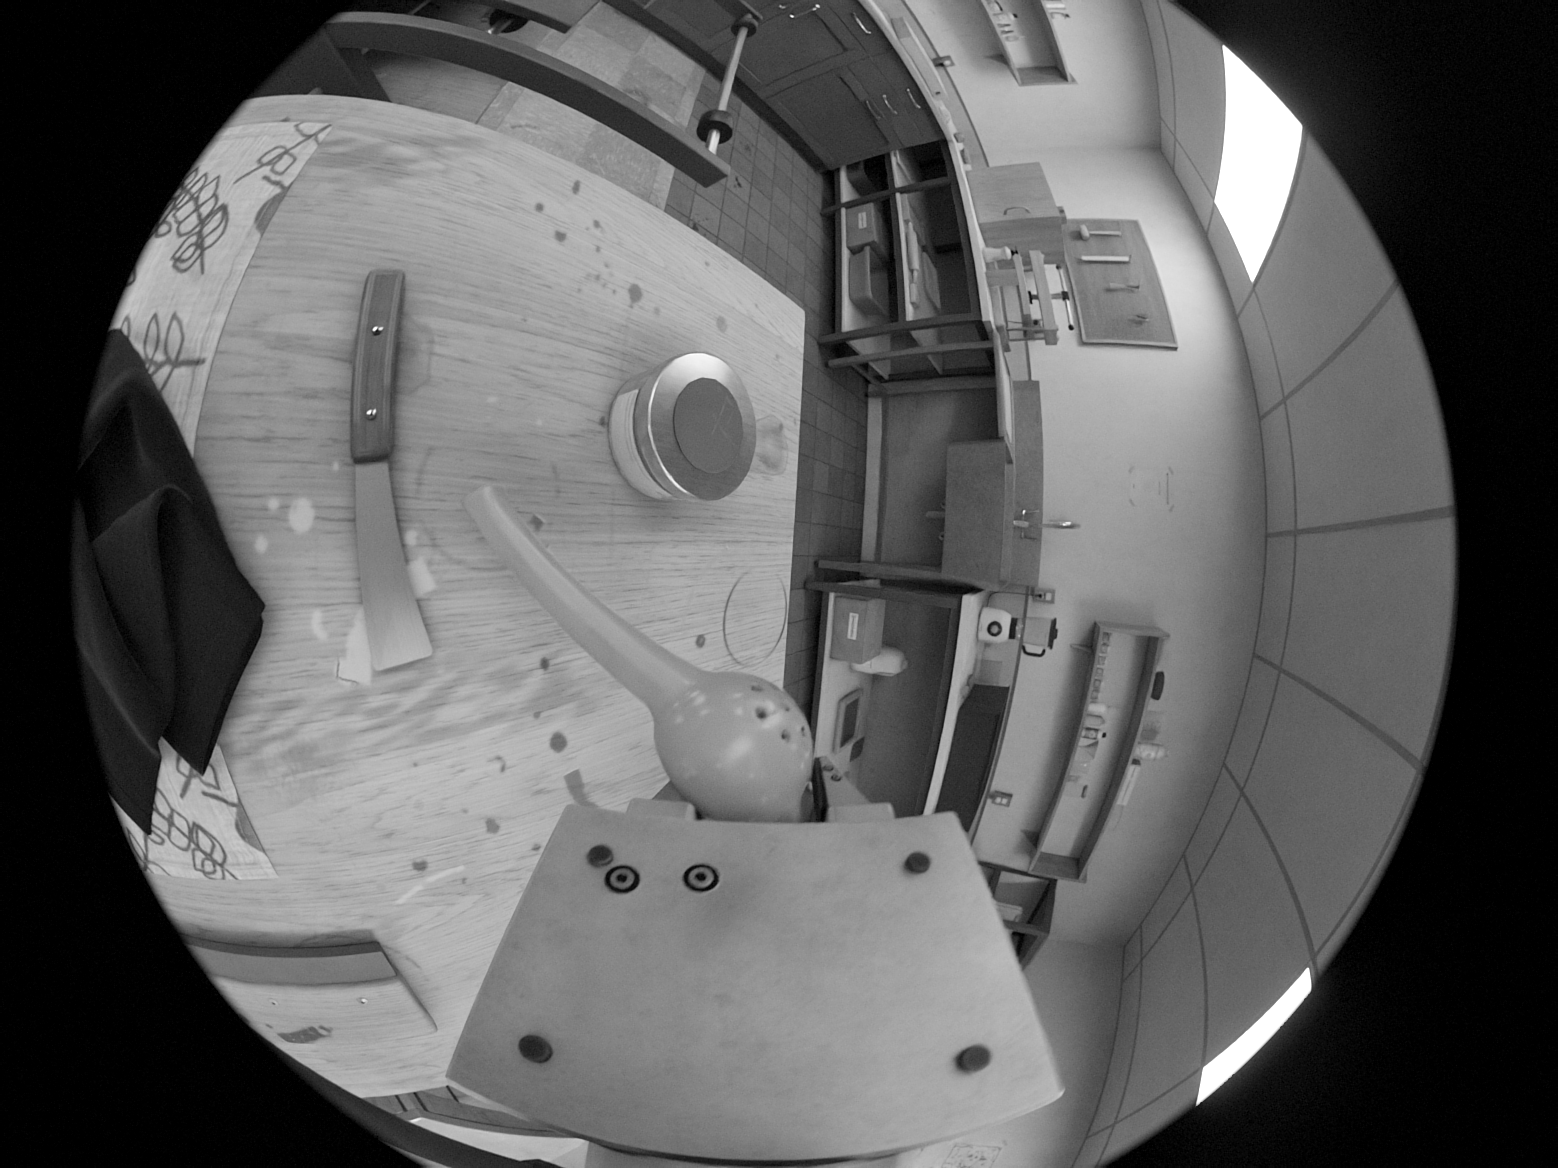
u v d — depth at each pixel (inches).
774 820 4.91
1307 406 22.91
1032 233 55.49
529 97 23.89
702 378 9.37
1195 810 47.29
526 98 23.69
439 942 5.40
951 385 83.30
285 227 2.22
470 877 6.62
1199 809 46.64
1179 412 54.23
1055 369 70.83
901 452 94.03
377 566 5.45
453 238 5.45
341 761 4.71
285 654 4.00
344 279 3.89
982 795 72.71
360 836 4.67
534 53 4.47
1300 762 19.47
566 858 3.03
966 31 30.16
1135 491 62.25
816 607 85.09
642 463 9.14
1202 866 35.90
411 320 5.35
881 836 3.50
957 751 63.83
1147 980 28.81
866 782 98.87
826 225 78.31
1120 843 57.85
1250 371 40.21
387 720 5.68
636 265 9.30
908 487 93.28
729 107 49.06
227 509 2.91
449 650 6.86
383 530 5.50
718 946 2.37
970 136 65.51
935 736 64.52
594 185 7.64
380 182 3.53
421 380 5.84
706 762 4.60
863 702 94.80
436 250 5.26
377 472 5.29
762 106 53.60
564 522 8.89
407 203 4.28
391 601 5.69
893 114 49.26
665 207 44.78
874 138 58.60
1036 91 40.81
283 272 2.68
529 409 7.85
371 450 4.99
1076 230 60.46
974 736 62.06
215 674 2.44
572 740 9.27
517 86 21.82
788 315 14.87
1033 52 28.66
